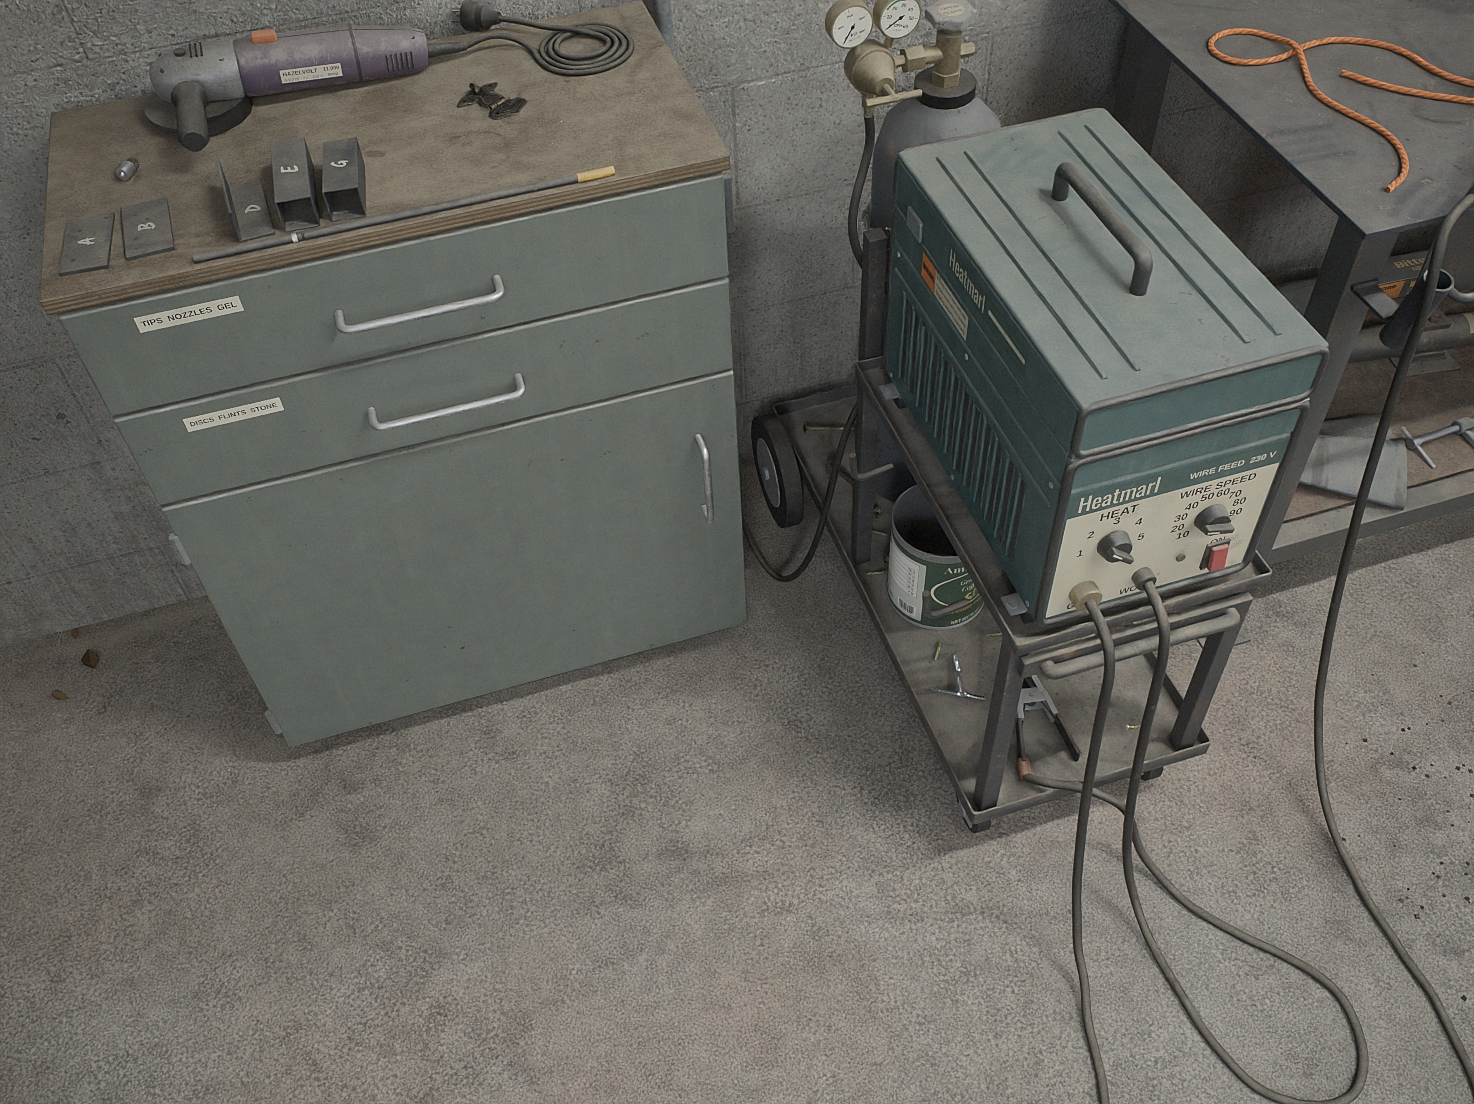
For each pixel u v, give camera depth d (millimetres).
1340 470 2039
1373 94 1621
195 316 1438
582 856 1946
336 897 1921
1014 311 1364
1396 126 1574
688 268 1589
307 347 1509
